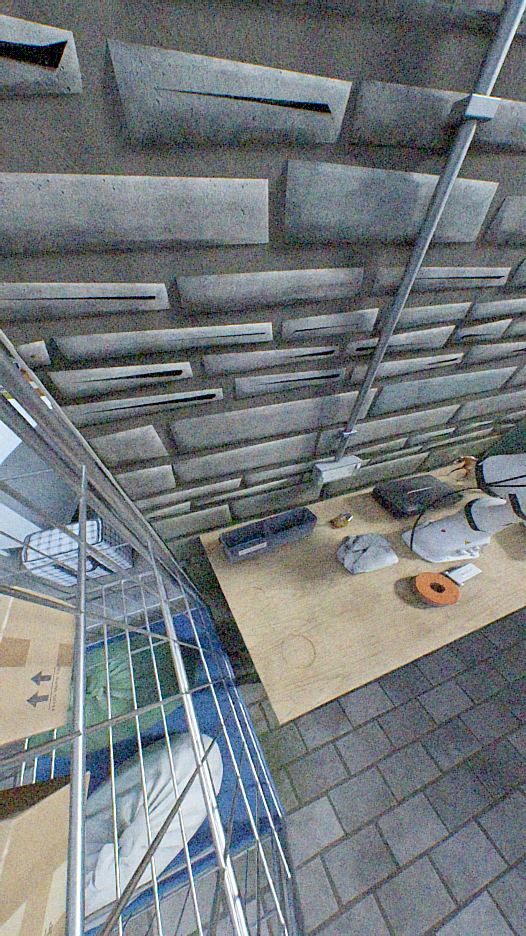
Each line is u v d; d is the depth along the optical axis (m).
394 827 0.855
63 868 0.333
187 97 0.236
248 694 1.131
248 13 0.219
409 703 1.094
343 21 0.236
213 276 0.350
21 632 0.439
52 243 0.280
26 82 0.210
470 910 0.742
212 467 0.652
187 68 0.226
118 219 0.281
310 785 0.929
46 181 0.249
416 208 0.361
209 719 0.958
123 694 0.750
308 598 0.723
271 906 0.755
